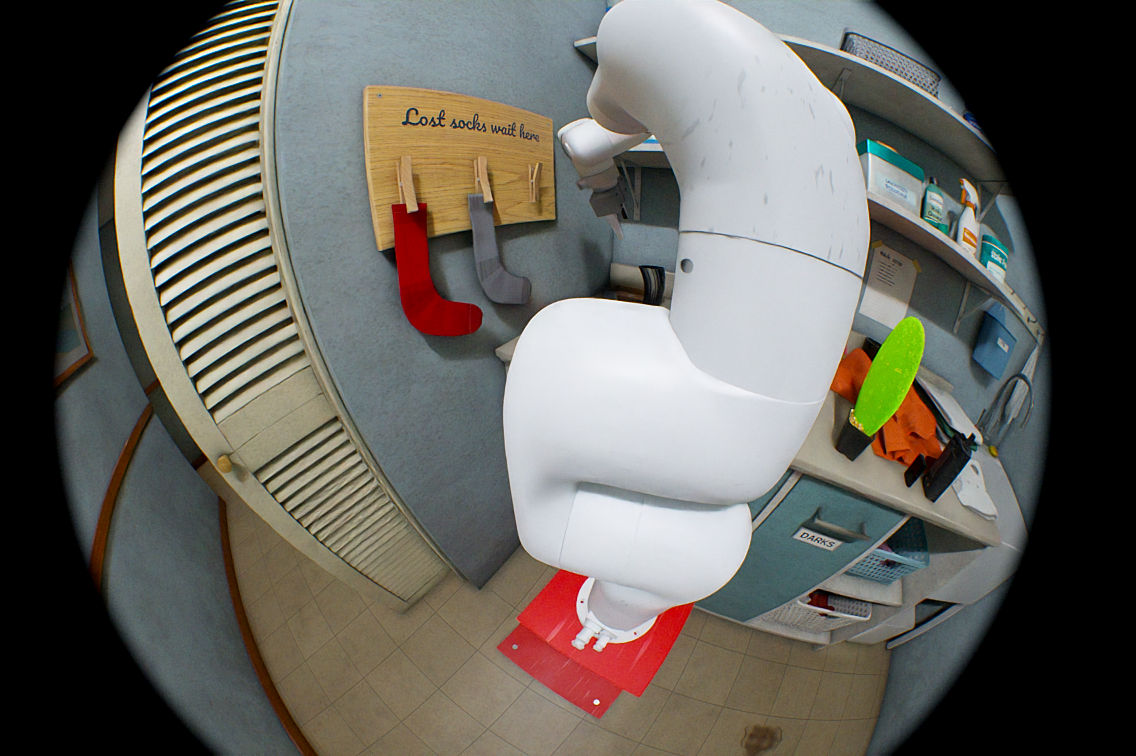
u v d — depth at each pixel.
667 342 0.100
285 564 0.826
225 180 0.146
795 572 0.422
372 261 0.331
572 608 0.337
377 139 0.237
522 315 0.664
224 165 0.129
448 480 0.618
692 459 0.095
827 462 0.300
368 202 0.287
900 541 0.325
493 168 0.416
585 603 0.335
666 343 0.100
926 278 0.280
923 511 0.156
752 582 0.523
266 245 0.261
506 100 0.369
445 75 0.255
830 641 0.410
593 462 0.113
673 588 0.142
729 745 0.275
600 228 0.833
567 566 0.165
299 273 0.249
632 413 0.099
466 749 0.368
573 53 0.408
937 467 0.155
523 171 0.474
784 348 0.070
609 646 0.283
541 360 0.112
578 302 0.126
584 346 0.107
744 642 0.625
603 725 0.467
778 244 0.059
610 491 0.166
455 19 0.183
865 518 0.271
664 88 0.056
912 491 0.193
